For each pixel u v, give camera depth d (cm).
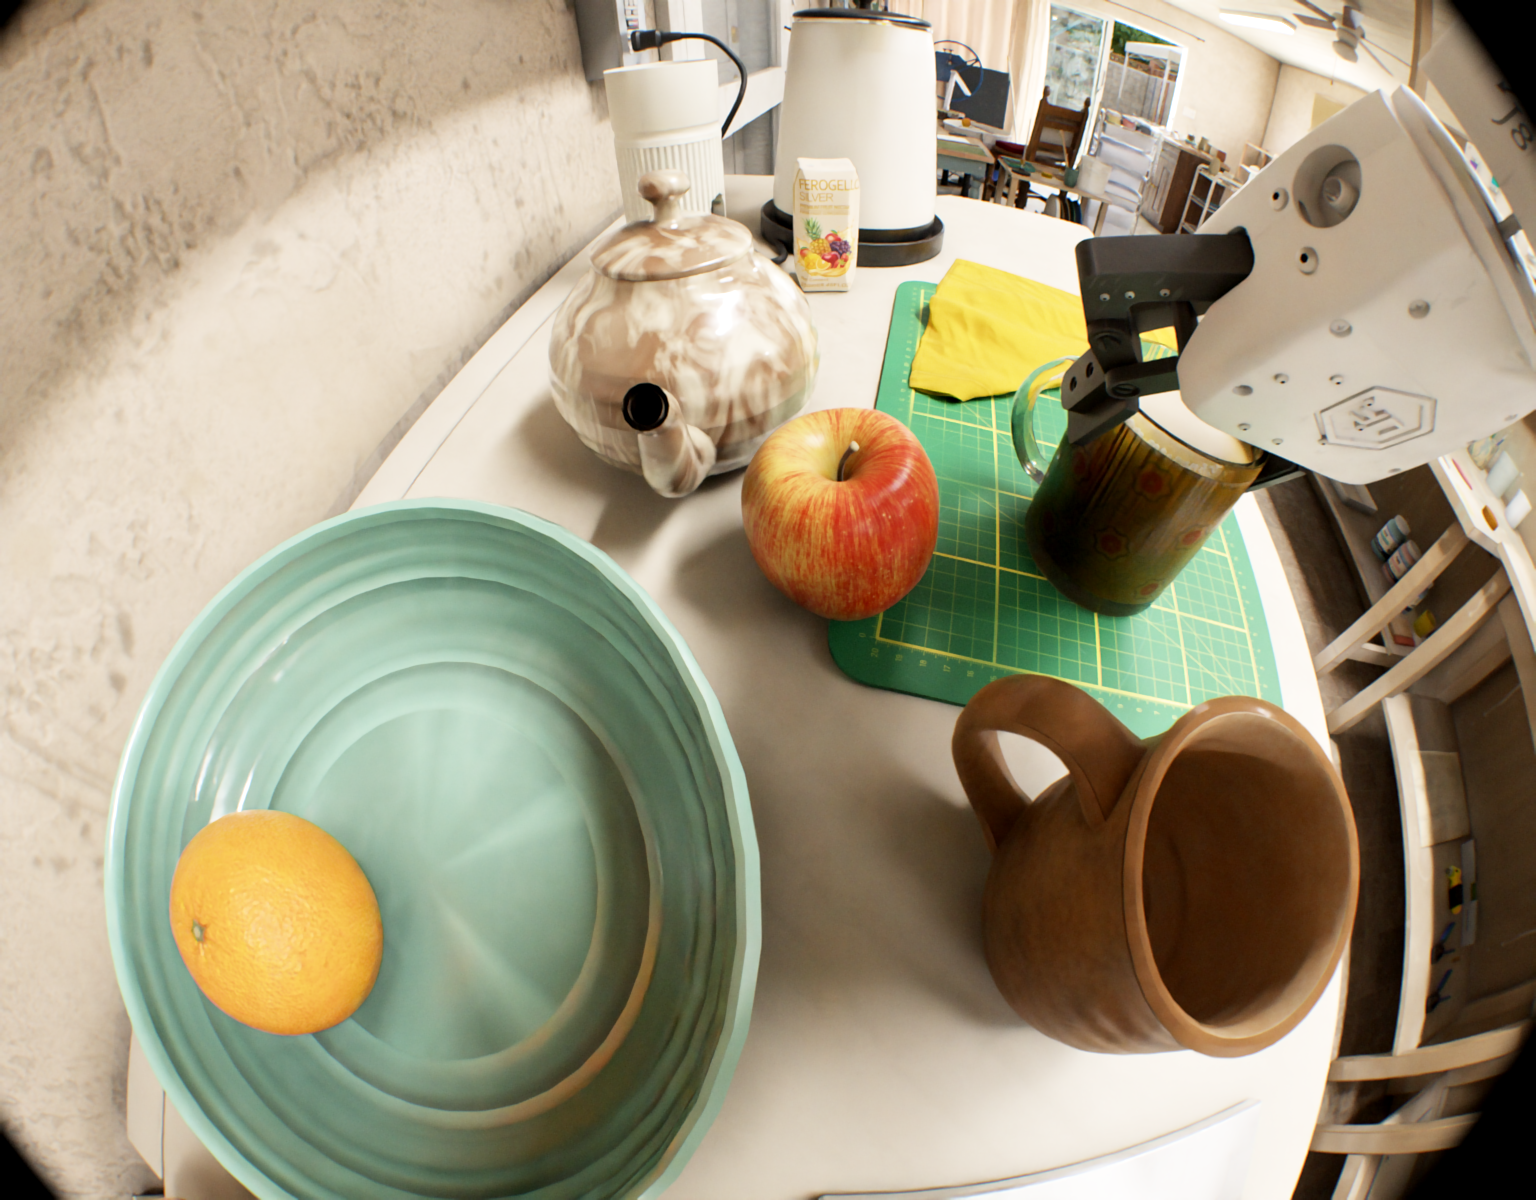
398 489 28.8
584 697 18.9
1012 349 31.9
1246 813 11.1
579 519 26.5
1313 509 141.0
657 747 16.8
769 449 18.9
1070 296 39.8
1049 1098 11.1
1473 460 53.3
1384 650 82.5
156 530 16.6
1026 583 22.7
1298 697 18.2
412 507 17.2
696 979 12.3
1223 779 11.7
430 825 17.0
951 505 25.5
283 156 17.1
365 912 12.5
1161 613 21.3
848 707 20.4
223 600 15.4
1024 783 18.1
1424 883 41.8
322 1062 10.6
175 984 8.7
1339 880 6.6
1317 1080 7.1
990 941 12.5
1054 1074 11.7
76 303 9.3
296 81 15.1
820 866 17.0
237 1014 7.8
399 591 19.6
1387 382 5.6
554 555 16.8
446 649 20.3
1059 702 10.9
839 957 15.2
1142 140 194.8
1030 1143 10.2
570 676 19.1
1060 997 9.2
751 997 9.0
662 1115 9.1
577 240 49.4
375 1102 10.1
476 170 32.3
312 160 19.0
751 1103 12.4
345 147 20.7
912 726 19.7
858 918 15.9
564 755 18.4
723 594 23.6
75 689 12.1
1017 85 398.3
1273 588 21.9
